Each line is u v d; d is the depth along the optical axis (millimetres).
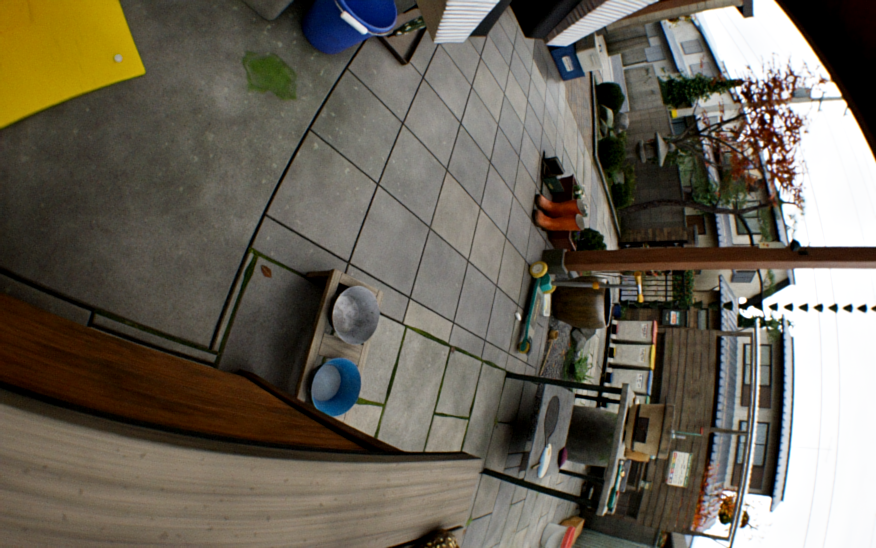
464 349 1487
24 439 80
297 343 859
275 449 198
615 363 4236
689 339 4005
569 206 2094
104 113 461
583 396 2191
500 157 1760
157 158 565
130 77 484
